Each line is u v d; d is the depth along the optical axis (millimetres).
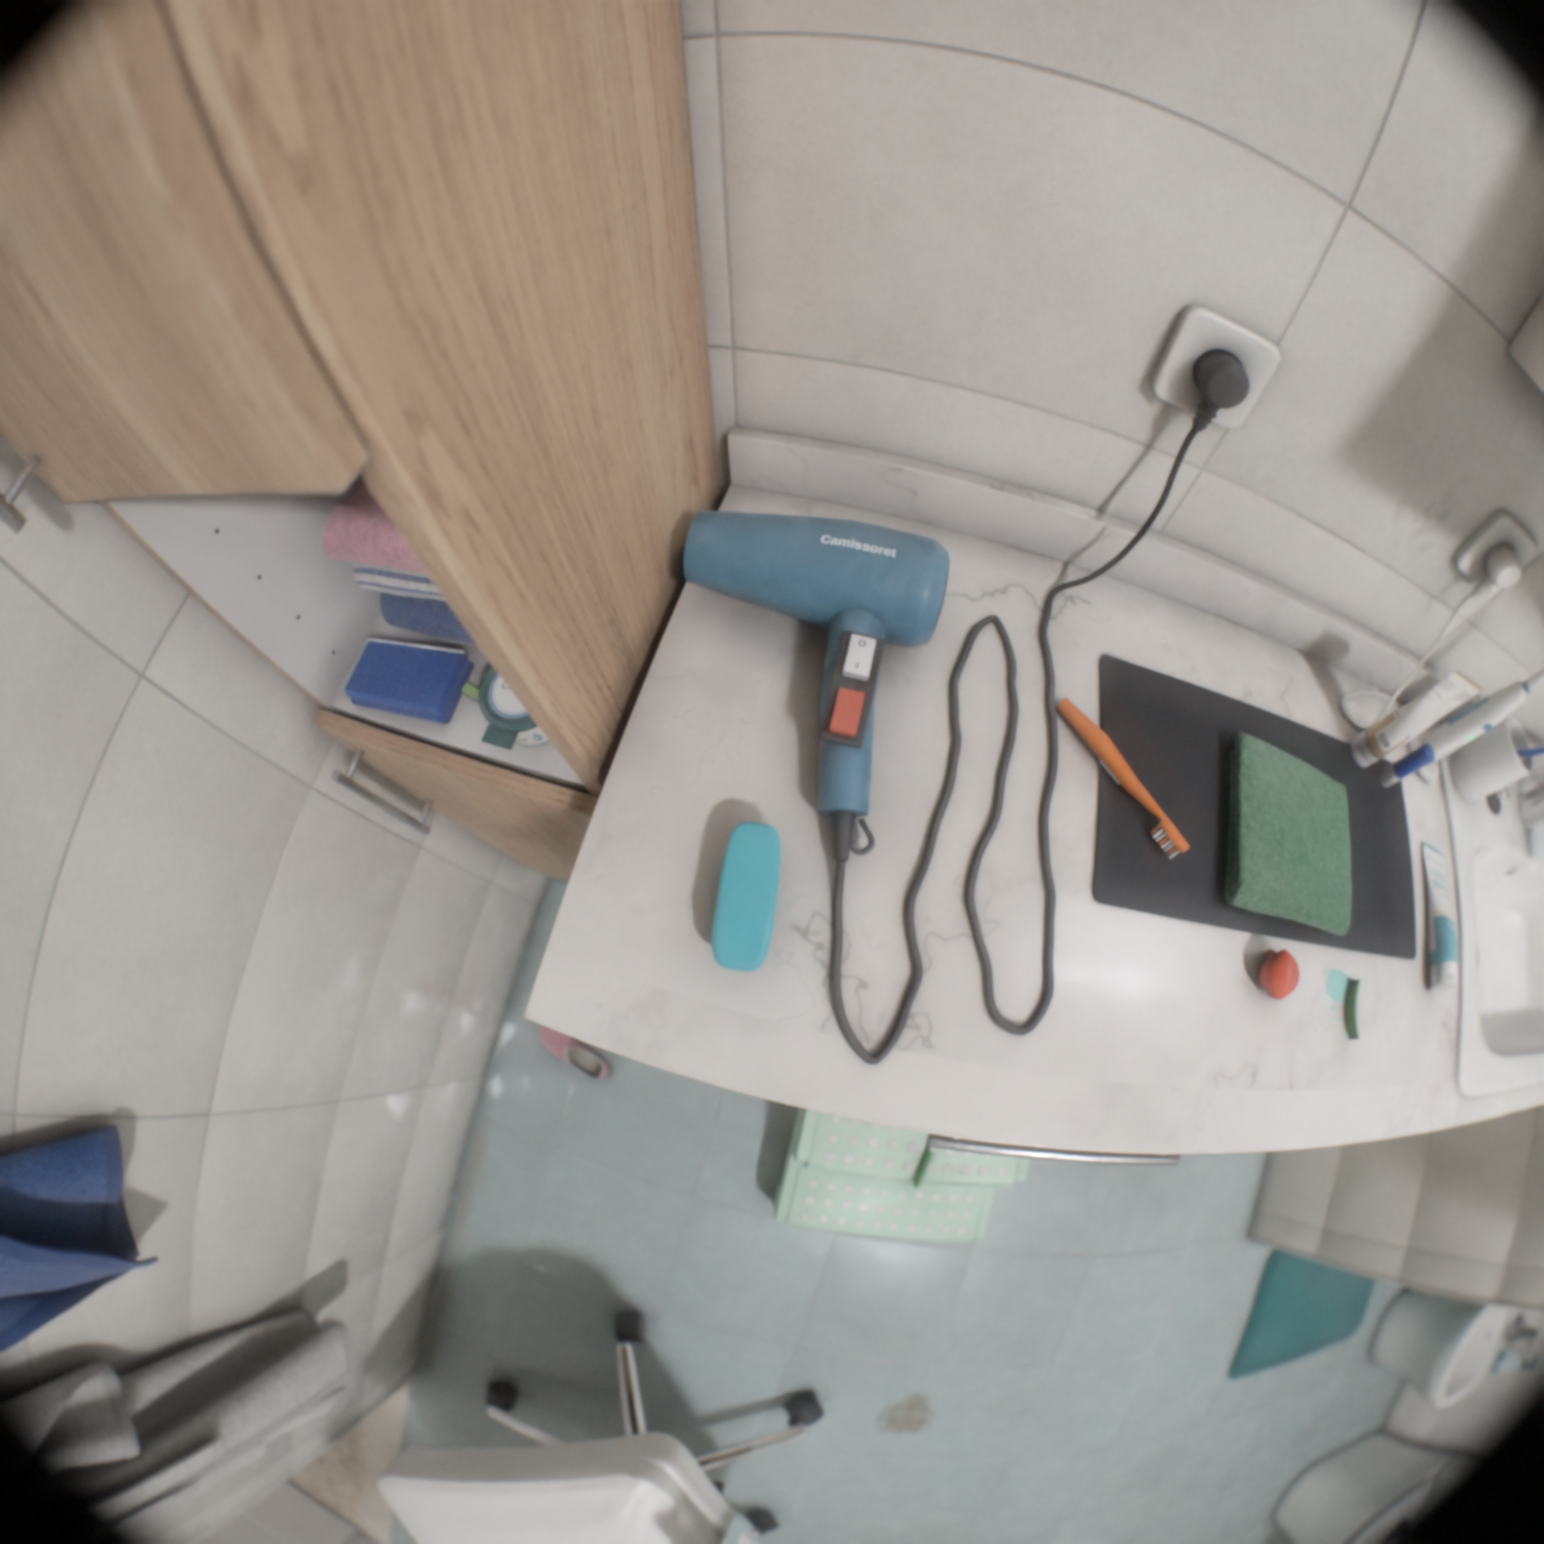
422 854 767
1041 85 173
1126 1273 828
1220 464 354
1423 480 253
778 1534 554
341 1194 591
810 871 387
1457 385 175
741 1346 820
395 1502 269
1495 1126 332
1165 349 295
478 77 107
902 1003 351
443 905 841
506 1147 999
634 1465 386
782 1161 1000
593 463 307
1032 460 429
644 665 484
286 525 401
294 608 439
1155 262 245
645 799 409
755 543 407
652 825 402
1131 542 413
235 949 436
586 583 344
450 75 97
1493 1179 280
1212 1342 690
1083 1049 331
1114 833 389
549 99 142
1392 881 353
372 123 87
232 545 350
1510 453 175
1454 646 351
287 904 512
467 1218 923
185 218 58
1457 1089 255
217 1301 307
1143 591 485
